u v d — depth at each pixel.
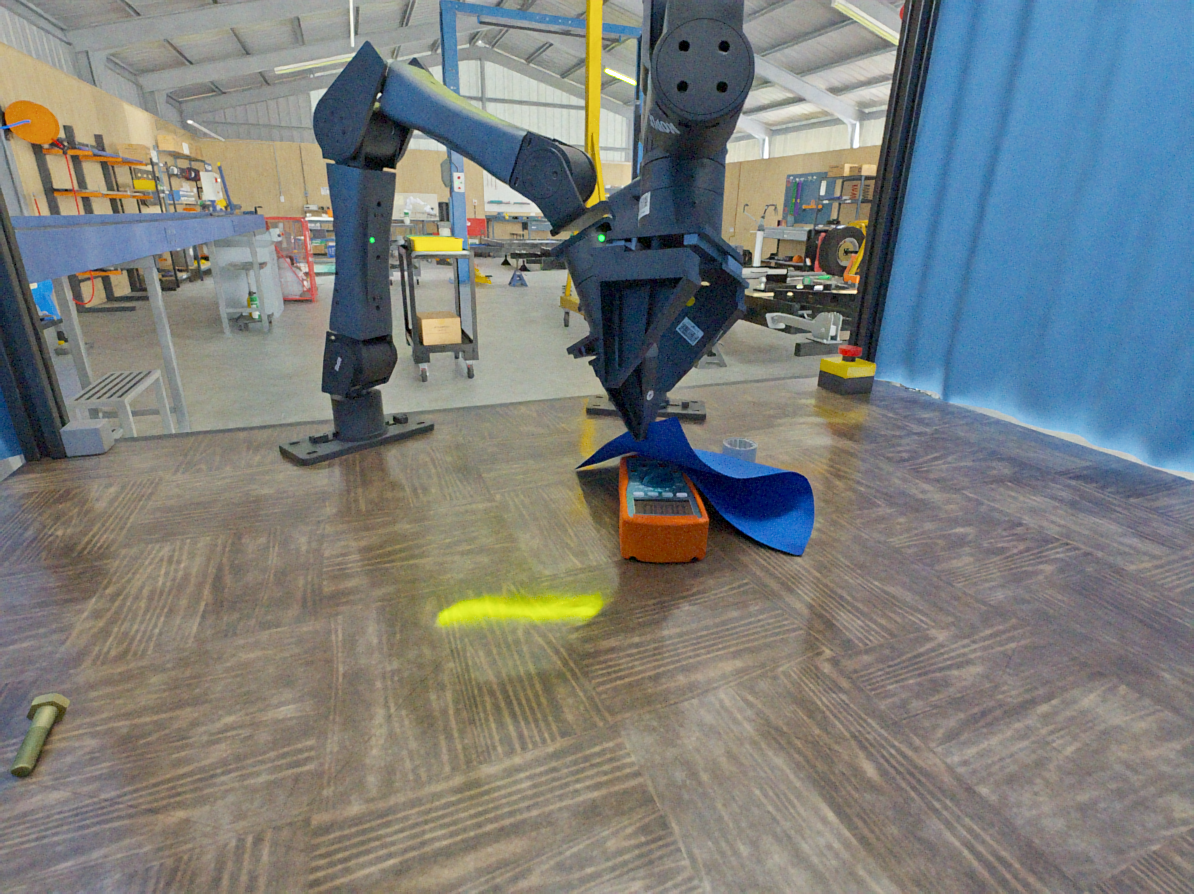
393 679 0.402
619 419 0.922
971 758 0.353
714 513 0.637
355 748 0.350
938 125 1.029
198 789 0.323
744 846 0.300
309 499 0.647
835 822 0.313
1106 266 0.831
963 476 0.744
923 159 1.054
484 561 0.540
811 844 0.302
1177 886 0.287
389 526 0.596
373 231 0.690
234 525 0.591
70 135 6.439
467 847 0.297
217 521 0.598
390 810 0.314
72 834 0.299
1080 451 0.835
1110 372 0.838
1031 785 0.337
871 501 0.672
